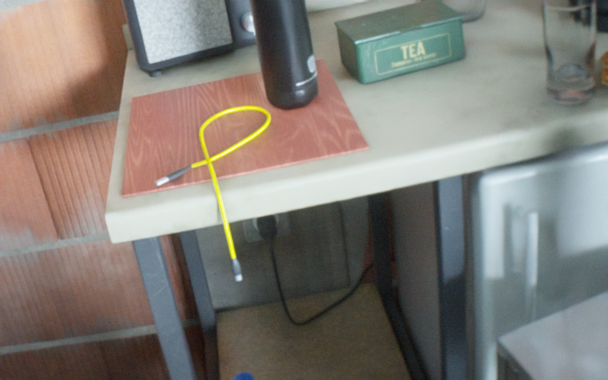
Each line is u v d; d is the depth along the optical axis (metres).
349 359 1.347
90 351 1.666
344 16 1.274
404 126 0.882
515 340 0.746
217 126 0.993
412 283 1.360
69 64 1.421
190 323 1.630
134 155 0.971
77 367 1.685
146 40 1.177
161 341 0.961
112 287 1.602
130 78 1.233
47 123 1.465
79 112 1.455
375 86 1.000
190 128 1.006
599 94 0.833
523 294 0.894
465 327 0.947
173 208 0.849
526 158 0.817
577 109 0.815
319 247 1.527
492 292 0.893
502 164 0.822
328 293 1.535
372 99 0.967
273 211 0.847
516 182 0.836
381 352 1.341
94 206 1.529
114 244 1.562
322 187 0.834
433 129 0.858
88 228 1.548
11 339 1.664
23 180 1.511
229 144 0.939
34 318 1.640
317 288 1.565
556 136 0.805
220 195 0.841
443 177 0.829
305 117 0.958
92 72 1.425
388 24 1.016
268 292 1.571
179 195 0.861
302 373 1.345
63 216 1.539
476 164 0.820
